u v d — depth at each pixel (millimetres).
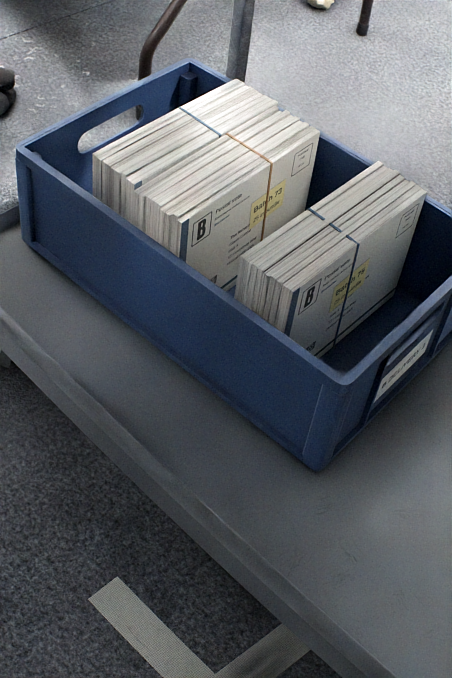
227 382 937
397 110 1791
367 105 1791
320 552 850
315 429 860
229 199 929
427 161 1683
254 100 1033
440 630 803
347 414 877
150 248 893
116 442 928
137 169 928
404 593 827
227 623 1041
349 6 2081
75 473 1161
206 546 946
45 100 1705
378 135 1723
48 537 1095
